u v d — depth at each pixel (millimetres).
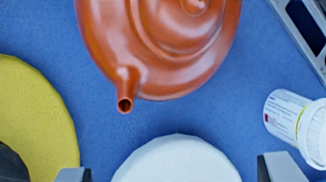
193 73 355
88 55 373
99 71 377
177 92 356
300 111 391
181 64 348
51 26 361
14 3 351
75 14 342
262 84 427
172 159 383
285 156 167
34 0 355
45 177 349
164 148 381
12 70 335
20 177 314
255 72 423
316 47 433
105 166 387
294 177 156
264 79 427
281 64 431
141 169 375
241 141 426
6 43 352
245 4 413
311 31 430
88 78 375
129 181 373
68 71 369
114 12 329
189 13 311
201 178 391
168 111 400
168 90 352
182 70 350
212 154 395
